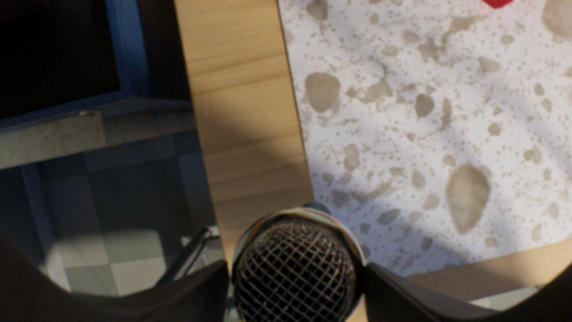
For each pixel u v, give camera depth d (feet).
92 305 0.176
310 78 1.130
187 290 0.316
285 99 1.144
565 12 1.079
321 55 1.121
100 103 1.062
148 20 1.292
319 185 1.165
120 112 1.479
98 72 1.085
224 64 1.137
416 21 1.101
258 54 1.131
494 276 1.187
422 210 1.164
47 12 1.068
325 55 1.121
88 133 1.212
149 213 4.251
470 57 1.108
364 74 1.124
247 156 1.166
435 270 1.185
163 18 1.470
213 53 1.134
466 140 1.136
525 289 4.232
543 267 1.179
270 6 1.114
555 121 1.120
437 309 0.257
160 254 4.300
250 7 1.116
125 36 1.076
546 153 1.132
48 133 1.216
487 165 1.143
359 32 1.110
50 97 1.097
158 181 4.207
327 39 1.116
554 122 1.120
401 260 1.184
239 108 1.150
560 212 1.152
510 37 1.096
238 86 1.143
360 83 1.127
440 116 1.131
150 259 4.312
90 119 1.207
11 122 1.076
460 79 1.116
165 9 1.514
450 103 1.125
